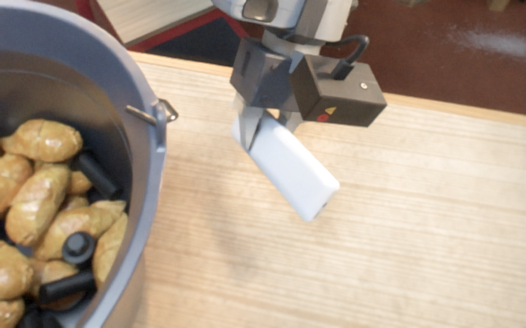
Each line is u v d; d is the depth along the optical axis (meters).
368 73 0.433
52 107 0.476
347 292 0.487
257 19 0.444
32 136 0.461
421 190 0.562
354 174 0.570
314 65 0.407
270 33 0.485
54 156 0.459
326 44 0.510
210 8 1.009
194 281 0.487
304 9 0.447
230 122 0.607
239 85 0.494
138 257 0.288
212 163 0.570
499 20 1.996
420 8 2.018
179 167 0.565
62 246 0.438
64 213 0.470
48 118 0.490
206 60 1.474
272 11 0.447
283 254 0.508
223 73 0.656
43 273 0.451
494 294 0.493
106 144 0.471
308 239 0.519
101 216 0.479
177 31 0.998
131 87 0.373
